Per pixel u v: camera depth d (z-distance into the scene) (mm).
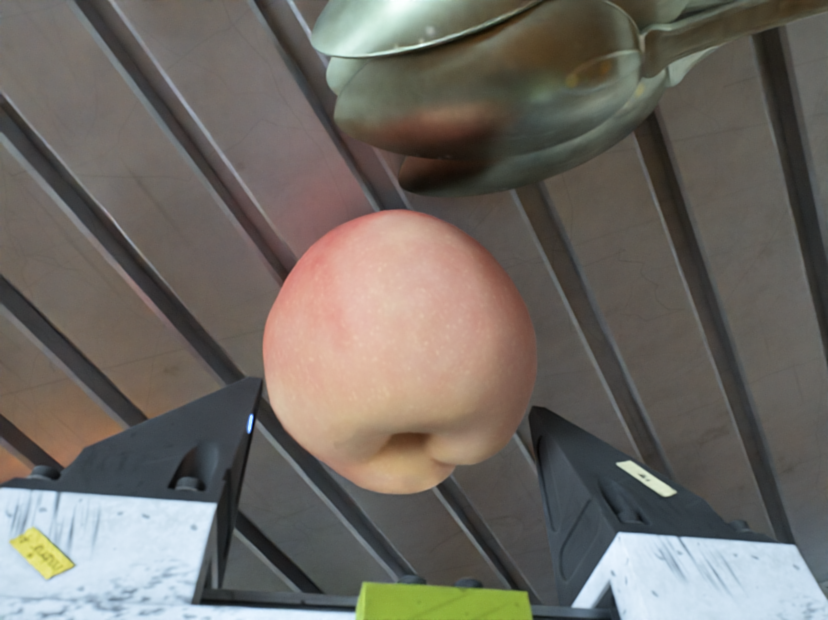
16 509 111
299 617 104
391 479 167
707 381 250
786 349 246
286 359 156
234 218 199
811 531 302
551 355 236
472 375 144
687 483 278
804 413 264
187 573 107
